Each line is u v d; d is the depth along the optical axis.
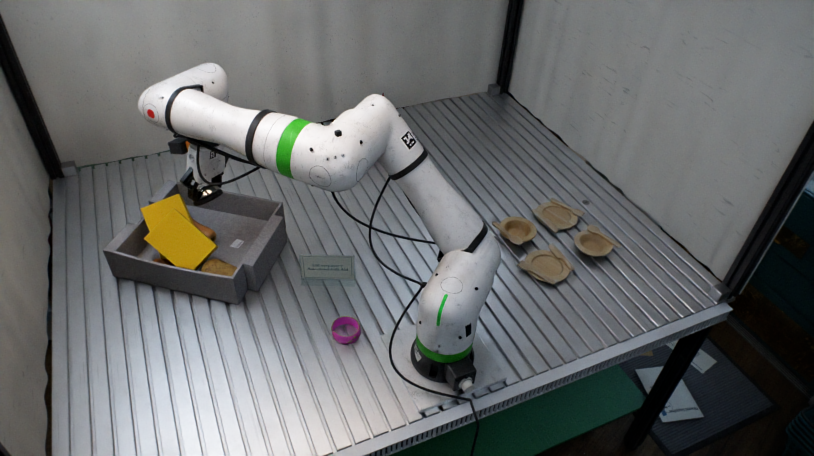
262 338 1.468
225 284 1.501
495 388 1.387
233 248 1.679
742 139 1.524
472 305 1.264
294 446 1.255
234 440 1.259
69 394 1.334
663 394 1.952
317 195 1.911
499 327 1.528
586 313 1.577
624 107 1.897
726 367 2.513
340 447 1.258
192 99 1.243
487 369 1.411
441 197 1.342
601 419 2.040
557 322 1.549
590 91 2.018
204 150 1.477
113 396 1.326
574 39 2.034
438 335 1.283
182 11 1.801
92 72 1.801
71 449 1.238
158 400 1.323
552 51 2.160
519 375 1.420
